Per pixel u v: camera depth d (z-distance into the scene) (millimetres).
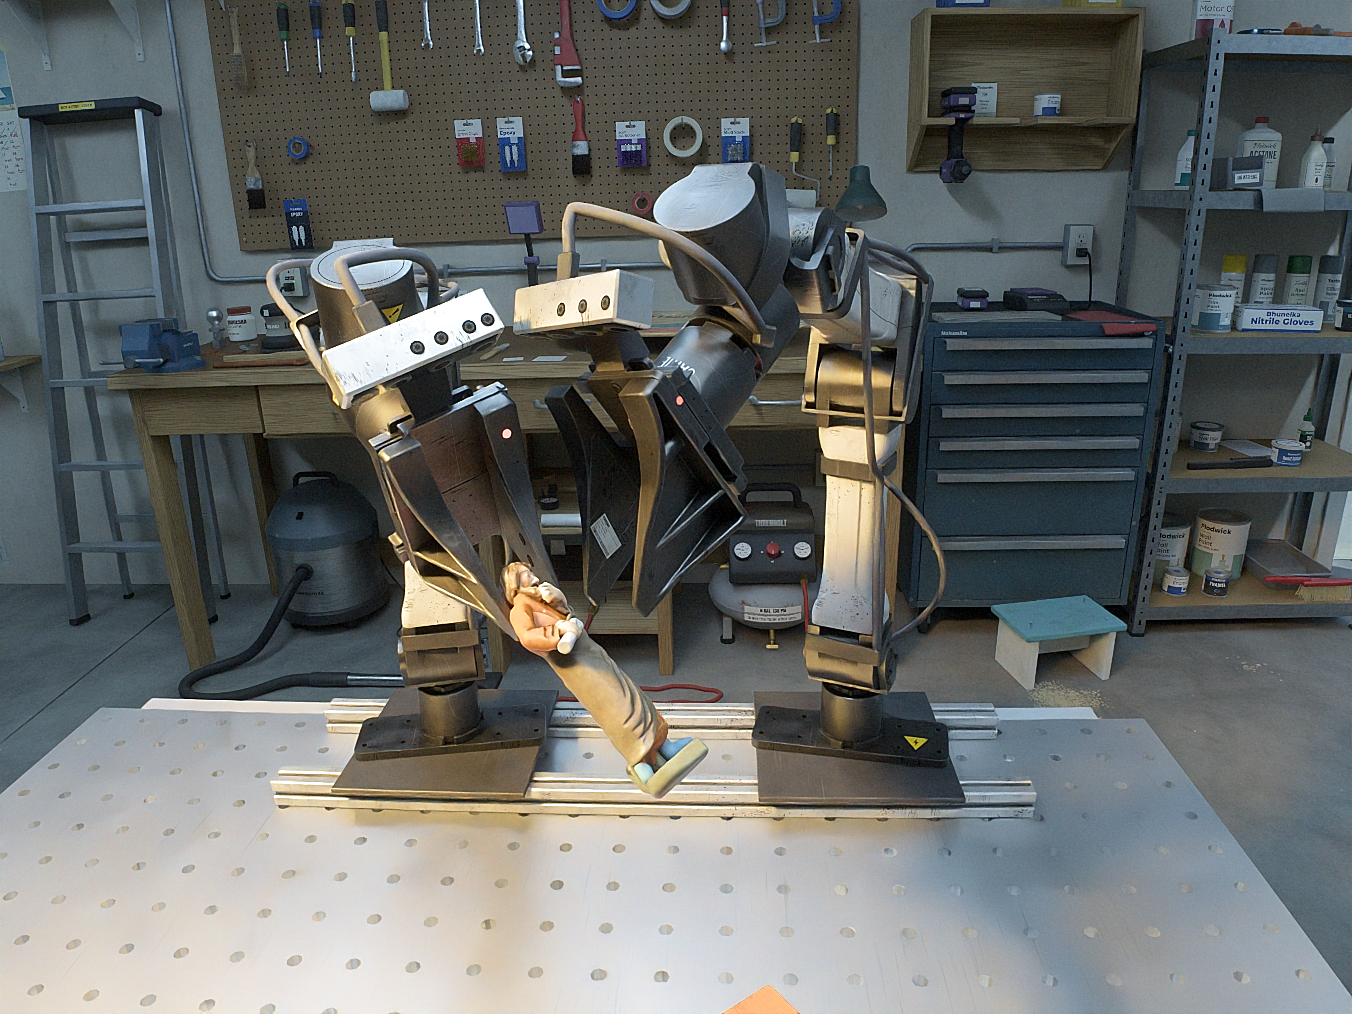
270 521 2787
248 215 2803
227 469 3116
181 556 2550
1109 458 2472
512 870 827
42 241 2736
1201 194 2269
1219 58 2163
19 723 2383
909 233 2753
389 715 1016
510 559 936
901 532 2747
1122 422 2437
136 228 2804
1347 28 2490
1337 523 2970
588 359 2276
